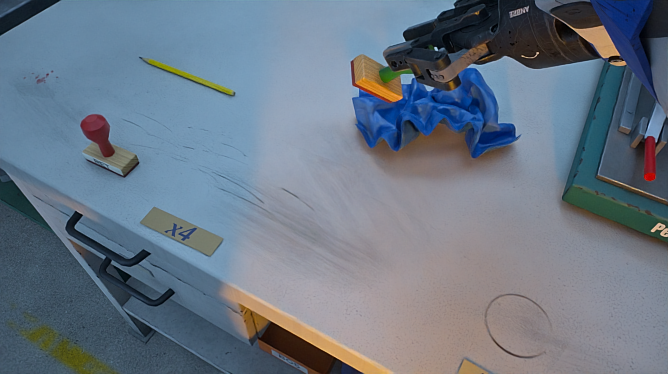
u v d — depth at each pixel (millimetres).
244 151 570
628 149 528
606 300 465
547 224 518
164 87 636
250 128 594
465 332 441
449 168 564
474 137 537
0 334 1277
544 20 281
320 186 541
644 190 492
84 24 718
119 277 1072
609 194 495
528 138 598
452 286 469
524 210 529
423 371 418
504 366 423
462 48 343
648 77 164
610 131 544
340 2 776
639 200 492
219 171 550
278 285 464
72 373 1221
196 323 1107
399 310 452
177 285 708
